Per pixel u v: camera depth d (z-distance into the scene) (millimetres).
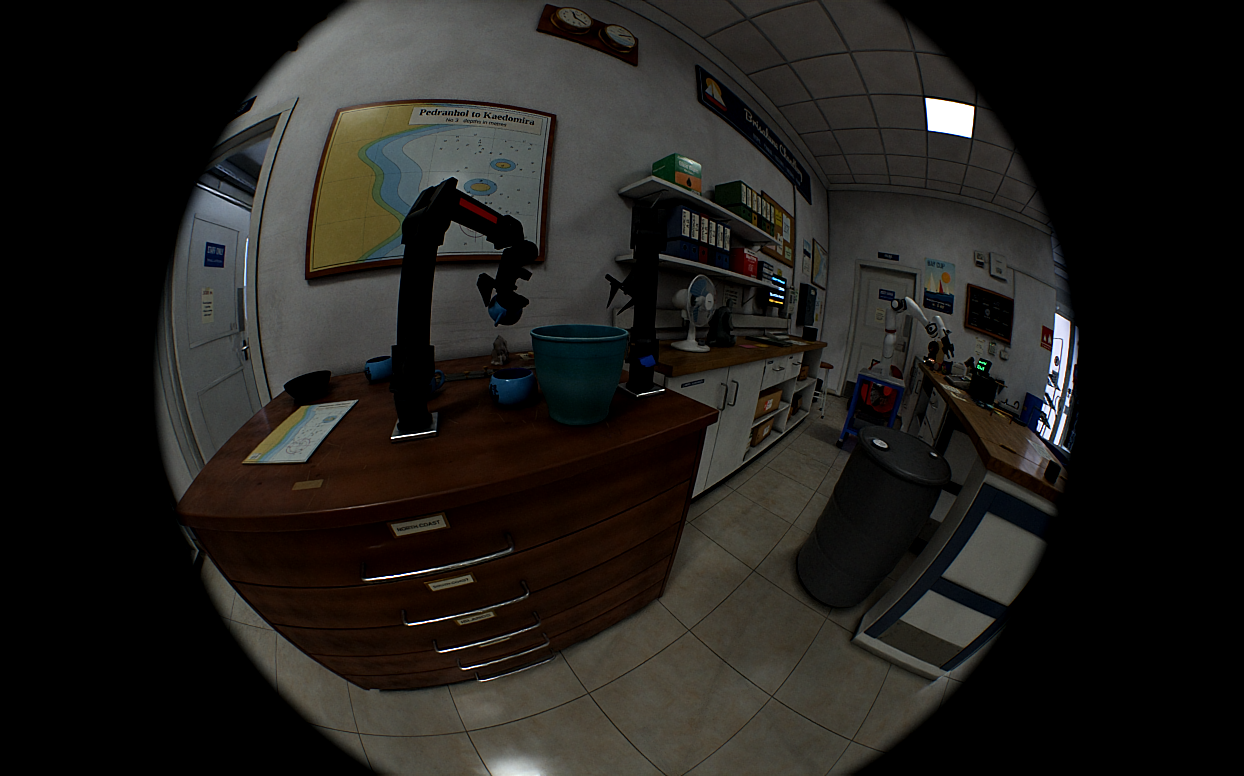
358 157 457
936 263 1699
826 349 3460
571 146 925
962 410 488
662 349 1238
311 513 170
